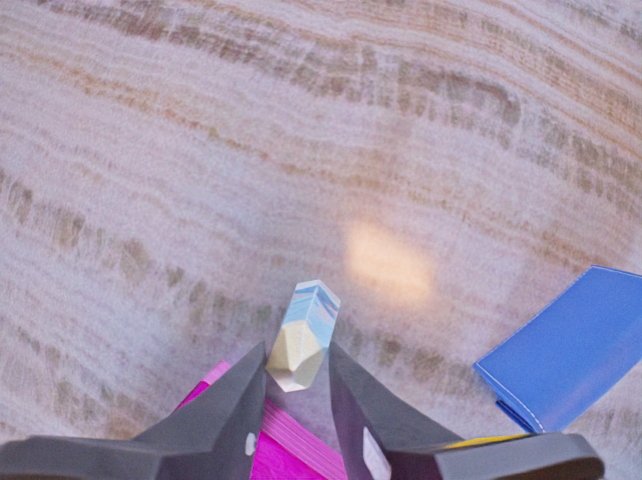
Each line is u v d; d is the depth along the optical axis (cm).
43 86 21.8
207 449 6.3
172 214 21.4
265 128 21.5
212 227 21.3
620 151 21.2
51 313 21.3
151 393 21.1
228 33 21.7
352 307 21.1
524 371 17.2
